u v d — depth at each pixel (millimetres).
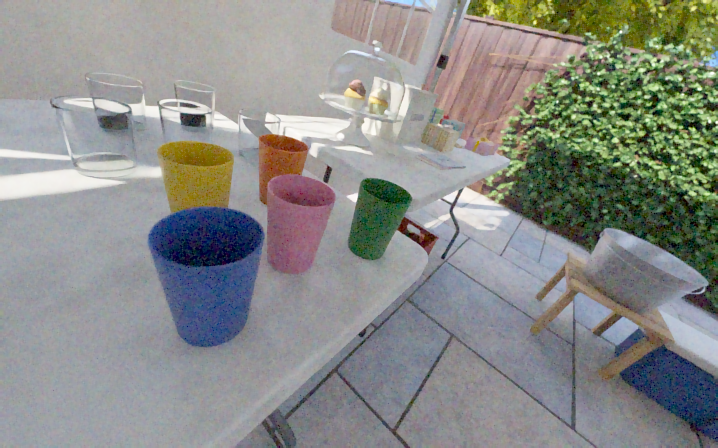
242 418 183
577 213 2745
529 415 1036
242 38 890
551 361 1313
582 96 2574
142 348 200
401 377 1025
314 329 258
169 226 191
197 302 176
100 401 167
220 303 185
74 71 648
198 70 856
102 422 159
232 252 235
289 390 224
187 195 274
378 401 925
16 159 337
